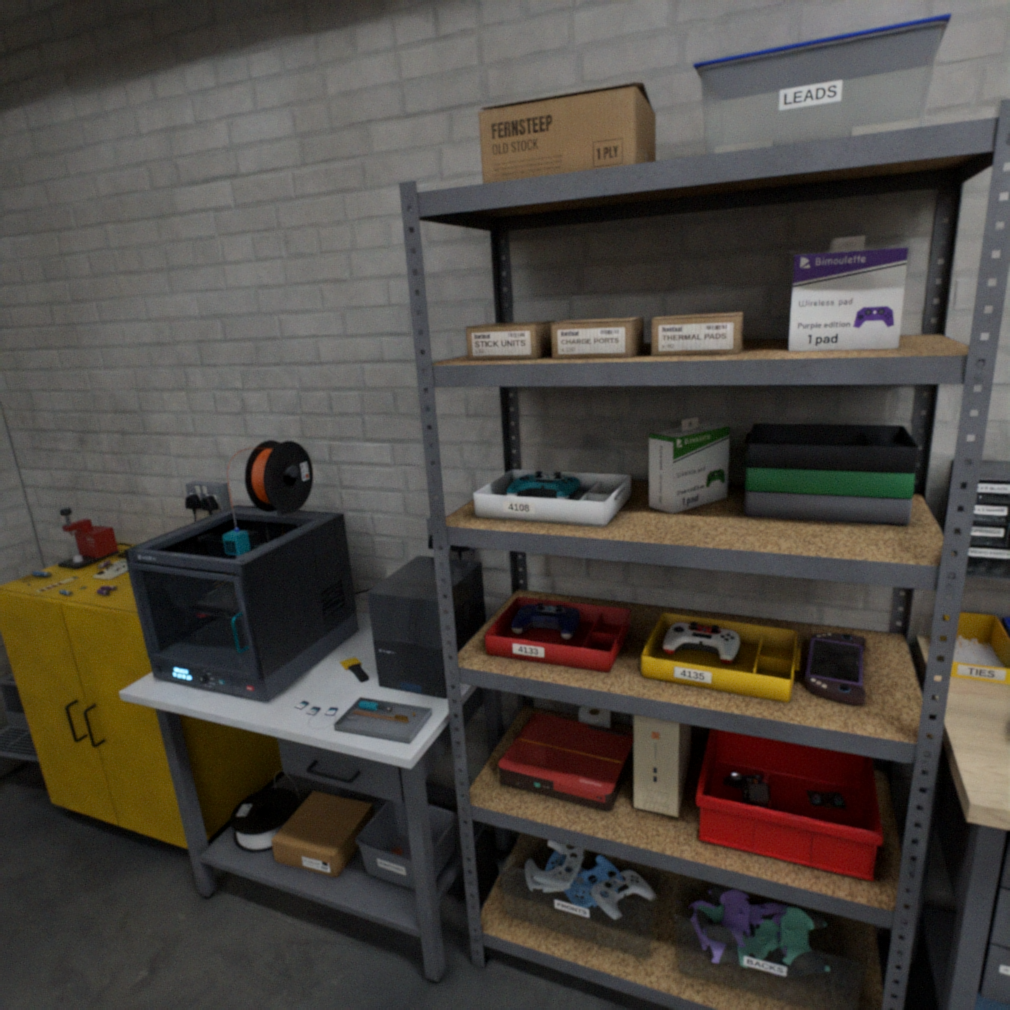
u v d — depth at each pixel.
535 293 1.703
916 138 0.973
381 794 1.651
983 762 1.162
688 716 1.373
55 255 2.290
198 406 2.238
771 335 1.525
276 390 2.098
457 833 2.053
